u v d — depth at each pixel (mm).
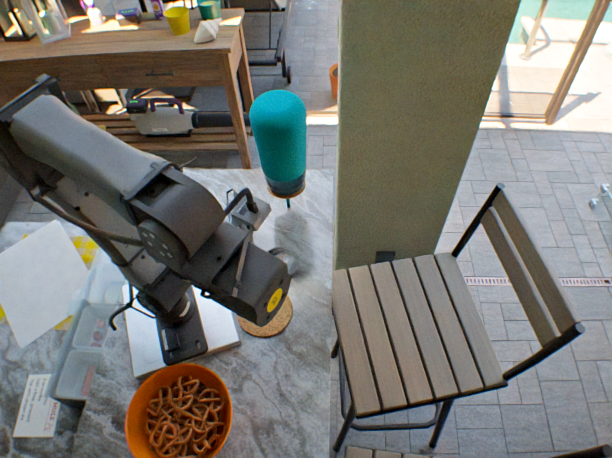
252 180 946
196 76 1932
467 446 1550
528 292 895
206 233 371
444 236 2141
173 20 1816
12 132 395
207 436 602
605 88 2900
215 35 1825
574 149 2511
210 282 381
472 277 1993
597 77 2984
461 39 843
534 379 1692
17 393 811
